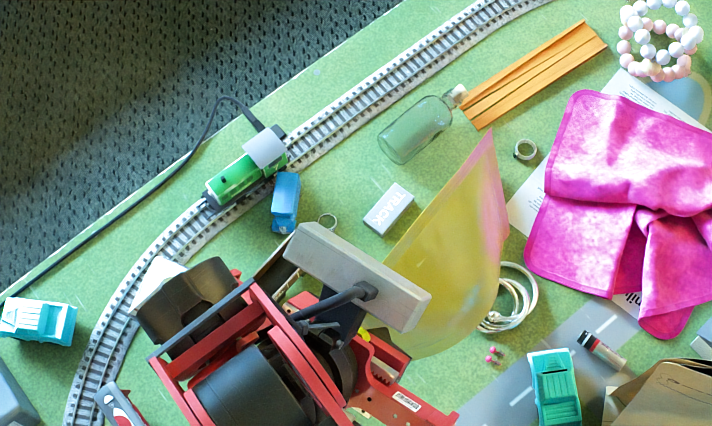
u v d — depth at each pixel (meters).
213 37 1.902
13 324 0.944
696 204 0.974
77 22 1.919
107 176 1.810
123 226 1.005
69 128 1.843
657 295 0.958
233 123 1.041
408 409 0.659
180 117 1.847
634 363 0.955
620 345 0.961
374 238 0.998
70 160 1.821
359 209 1.008
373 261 0.633
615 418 0.932
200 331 0.576
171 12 1.922
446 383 0.951
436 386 0.950
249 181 0.983
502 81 1.050
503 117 1.040
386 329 0.757
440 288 0.790
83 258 0.994
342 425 0.509
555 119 1.039
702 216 0.983
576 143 1.022
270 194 1.014
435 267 0.770
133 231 1.003
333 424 0.512
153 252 0.991
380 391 0.663
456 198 0.744
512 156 1.026
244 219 1.006
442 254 0.768
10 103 1.862
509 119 1.039
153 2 1.930
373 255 0.992
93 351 0.956
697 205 0.973
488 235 0.812
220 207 0.984
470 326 0.889
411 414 0.658
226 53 1.890
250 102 1.855
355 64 1.062
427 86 1.052
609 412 0.936
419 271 0.756
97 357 0.957
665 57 0.990
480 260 0.815
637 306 0.973
